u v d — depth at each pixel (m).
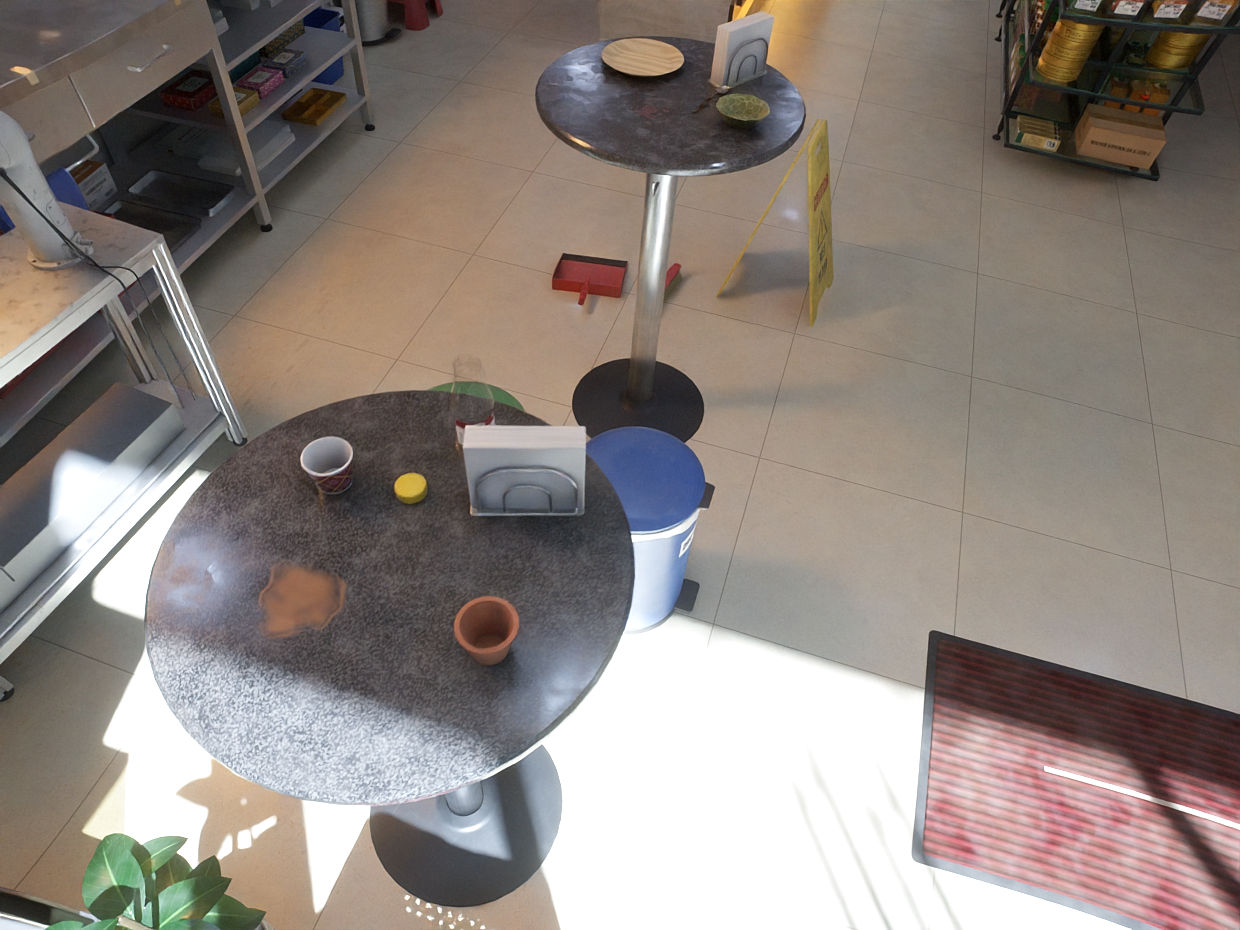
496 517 1.082
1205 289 3.158
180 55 2.406
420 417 1.185
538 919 1.679
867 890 1.744
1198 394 2.776
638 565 1.839
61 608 2.055
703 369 2.721
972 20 4.670
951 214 3.372
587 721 1.948
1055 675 2.076
